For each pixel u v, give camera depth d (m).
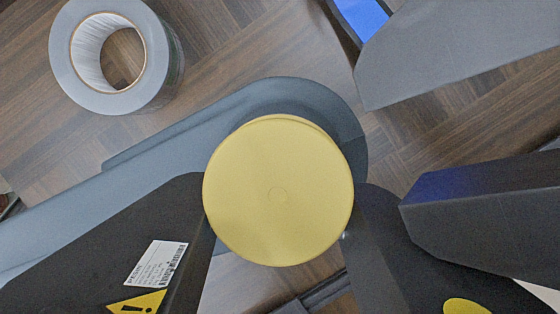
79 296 0.062
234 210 0.093
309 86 0.147
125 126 0.382
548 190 0.061
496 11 0.057
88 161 0.389
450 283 0.074
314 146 0.089
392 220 0.098
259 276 0.404
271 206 0.092
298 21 0.358
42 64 0.374
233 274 0.404
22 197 0.399
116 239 0.079
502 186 0.069
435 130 0.371
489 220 0.069
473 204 0.070
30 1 0.365
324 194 0.091
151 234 0.082
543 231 0.064
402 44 0.068
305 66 0.365
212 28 0.362
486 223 0.069
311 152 0.089
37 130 0.386
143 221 0.087
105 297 0.062
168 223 0.087
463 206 0.071
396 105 0.368
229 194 0.092
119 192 0.139
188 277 0.076
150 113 0.378
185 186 0.107
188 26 0.363
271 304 0.409
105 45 0.369
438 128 0.370
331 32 0.359
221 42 0.364
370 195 0.112
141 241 0.079
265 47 0.363
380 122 0.371
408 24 0.066
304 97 0.147
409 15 0.066
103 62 0.372
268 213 0.093
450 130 0.370
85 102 0.331
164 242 0.079
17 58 0.374
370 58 0.073
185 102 0.375
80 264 0.070
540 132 0.367
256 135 0.089
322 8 0.355
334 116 0.150
